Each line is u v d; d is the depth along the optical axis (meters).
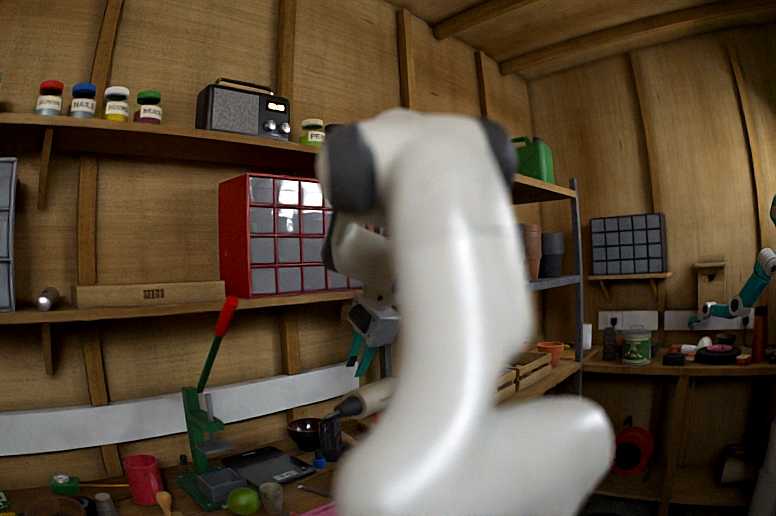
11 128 0.638
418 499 0.273
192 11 1.136
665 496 1.614
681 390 1.631
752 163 1.727
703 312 1.544
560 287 2.563
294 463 1.047
